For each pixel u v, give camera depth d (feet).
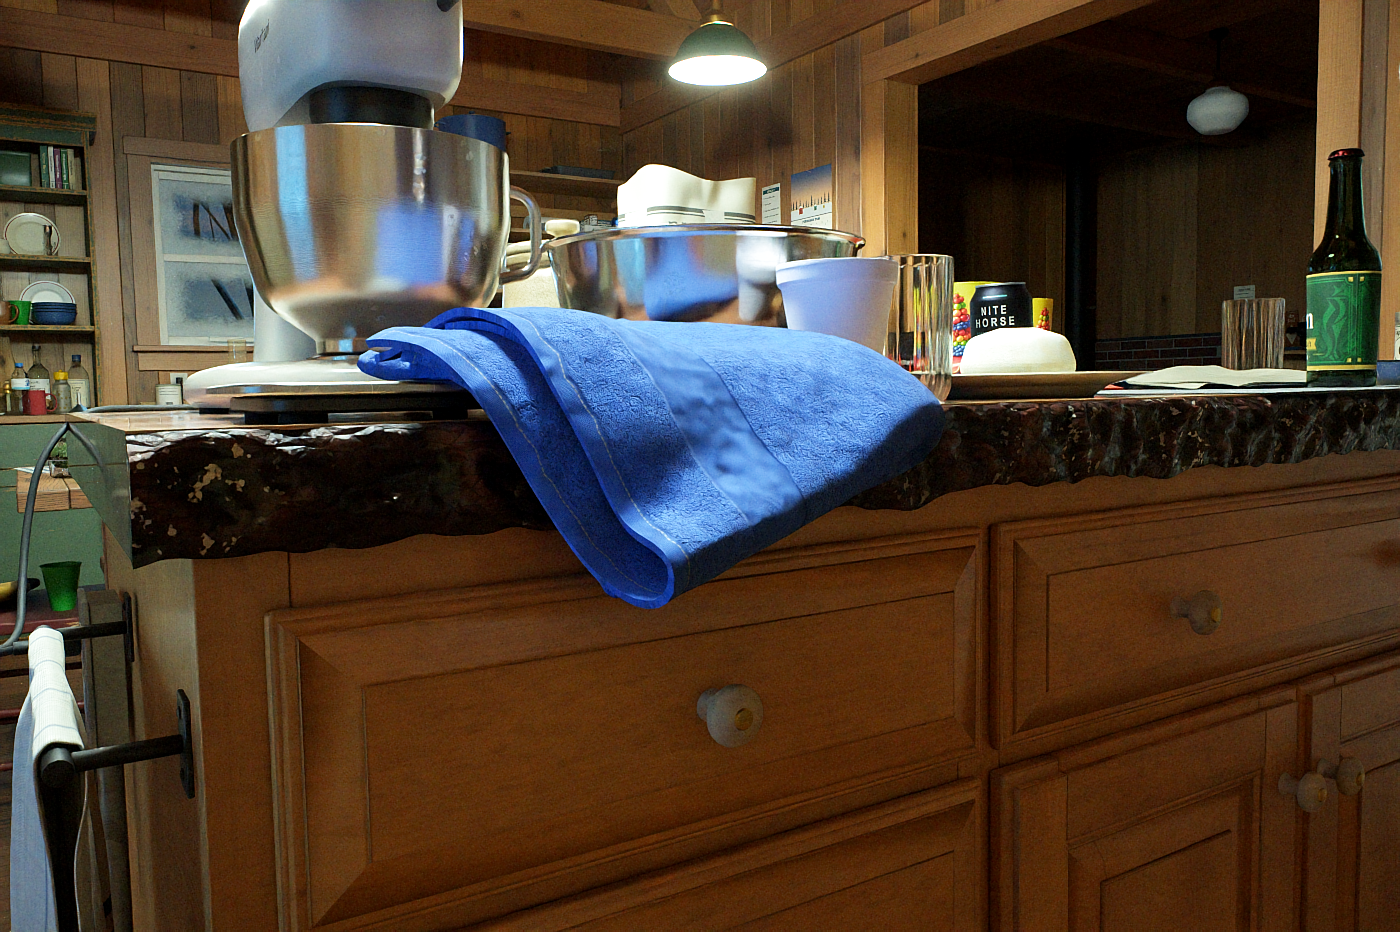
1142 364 24.512
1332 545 2.903
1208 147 22.998
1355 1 8.885
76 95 14.973
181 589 1.622
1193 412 2.505
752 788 1.893
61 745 1.488
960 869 2.189
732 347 1.844
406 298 2.434
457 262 2.475
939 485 2.117
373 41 2.405
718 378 1.699
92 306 14.566
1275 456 2.731
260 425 1.475
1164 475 2.504
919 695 2.087
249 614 1.474
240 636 1.469
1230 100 15.882
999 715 2.264
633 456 1.559
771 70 15.734
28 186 13.941
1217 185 22.874
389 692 1.519
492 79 18.146
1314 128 21.121
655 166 3.634
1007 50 12.594
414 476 1.549
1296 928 2.941
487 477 1.596
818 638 1.941
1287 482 2.886
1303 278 21.460
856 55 14.162
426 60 2.475
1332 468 3.009
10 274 14.622
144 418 2.098
